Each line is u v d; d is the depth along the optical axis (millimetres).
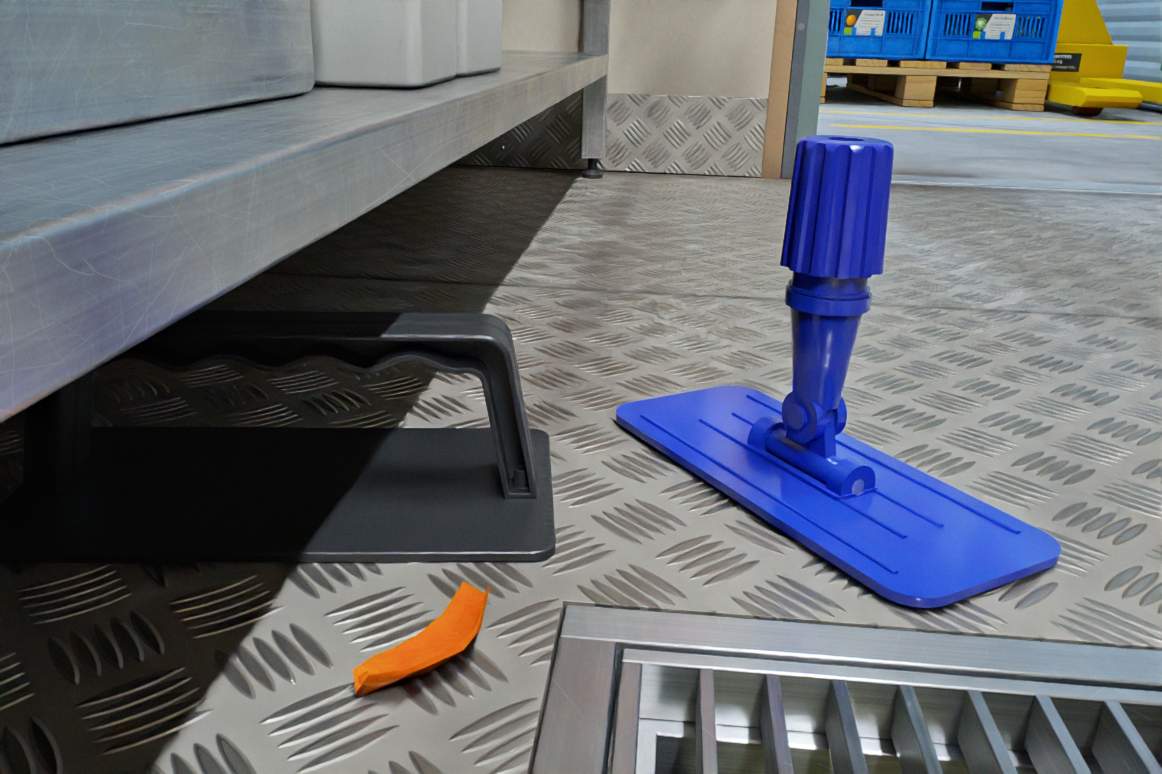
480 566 414
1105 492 500
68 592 387
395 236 1047
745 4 1463
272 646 357
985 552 422
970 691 347
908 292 880
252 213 250
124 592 388
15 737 309
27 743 306
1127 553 441
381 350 452
